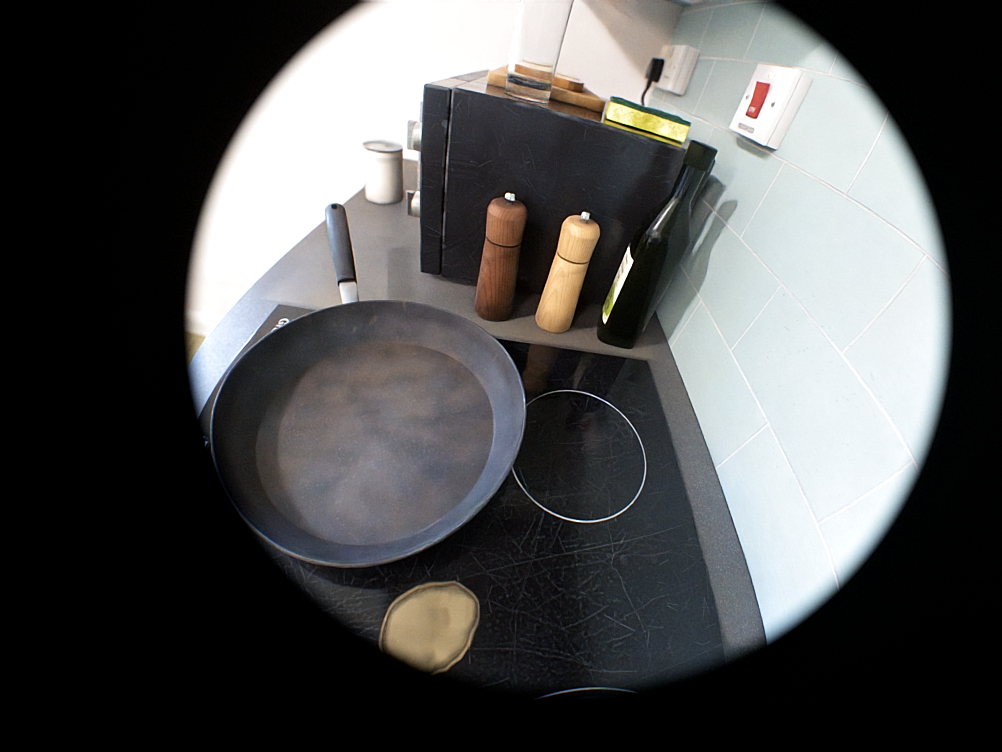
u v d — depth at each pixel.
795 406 0.285
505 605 0.227
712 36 0.518
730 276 0.408
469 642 0.201
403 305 0.375
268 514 0.209
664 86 0.623
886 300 0.217
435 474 0.285
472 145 0.375
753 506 0.306
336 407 0.303
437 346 0.390
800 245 0.307
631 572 0.266
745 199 0.399
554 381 0.407
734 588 0.275
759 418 0.324
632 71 0.761
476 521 0.269
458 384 0.363
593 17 0.681
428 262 0.475
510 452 0.291
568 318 0.470
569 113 0.366
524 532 0.272
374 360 0.356
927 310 0.184
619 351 0.490
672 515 0.315
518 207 0.382
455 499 0.273
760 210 0.369
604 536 0.285
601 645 0.219
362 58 0.696
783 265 0.326
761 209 0.368
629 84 0.781
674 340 0.516
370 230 0.563
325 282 0.440
